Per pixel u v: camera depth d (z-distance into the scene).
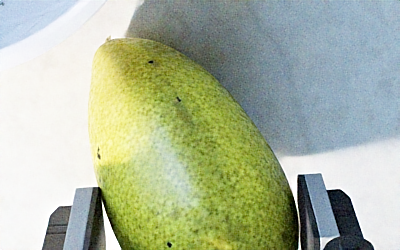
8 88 0.309
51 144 0.312
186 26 0.302
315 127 0.305
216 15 0.300
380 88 0.301
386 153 0.305
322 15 0.298
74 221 0.251
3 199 0.317
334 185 0.308
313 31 0.299
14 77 0.309
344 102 0.303
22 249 0.319
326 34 0.299
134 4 0.301
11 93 0.310
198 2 0.300
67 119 0.310
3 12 0.299
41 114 0.310
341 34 0.299
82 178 0.313
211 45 0.302
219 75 0.304
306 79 0.302
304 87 0.303
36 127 0.311
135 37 0.303
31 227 0.318
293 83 0.303
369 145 0.305
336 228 0.240
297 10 0.298
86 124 0.310
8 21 0.300
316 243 0.237
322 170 0.307
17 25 0.292
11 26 0.293
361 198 0.308
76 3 0.246
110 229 0.316
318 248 0.238
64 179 0.314
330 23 0.298
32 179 0.315
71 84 0.308
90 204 0.258
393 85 0.301
